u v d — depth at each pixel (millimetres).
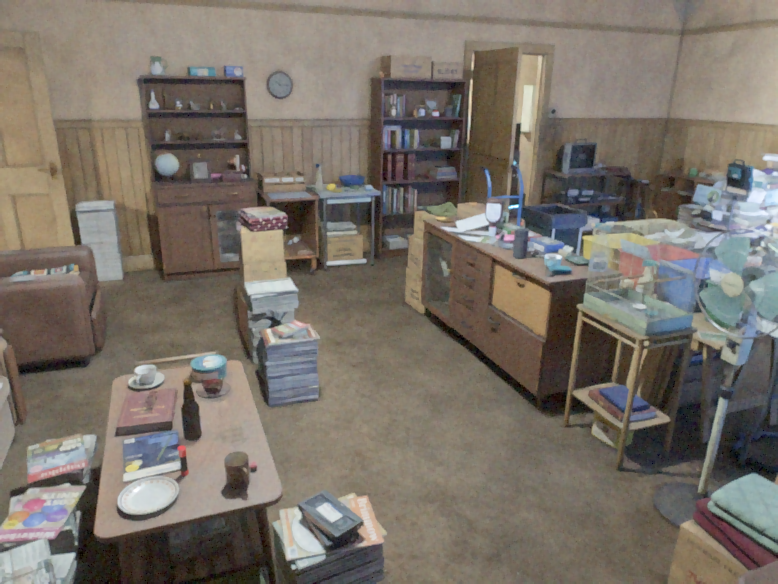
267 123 5476
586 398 2910
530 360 3097
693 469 2720
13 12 4545
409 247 4648
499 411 3187
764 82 5981
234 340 4025
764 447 2898
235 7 5078
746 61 6137
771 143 5969
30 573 1723
